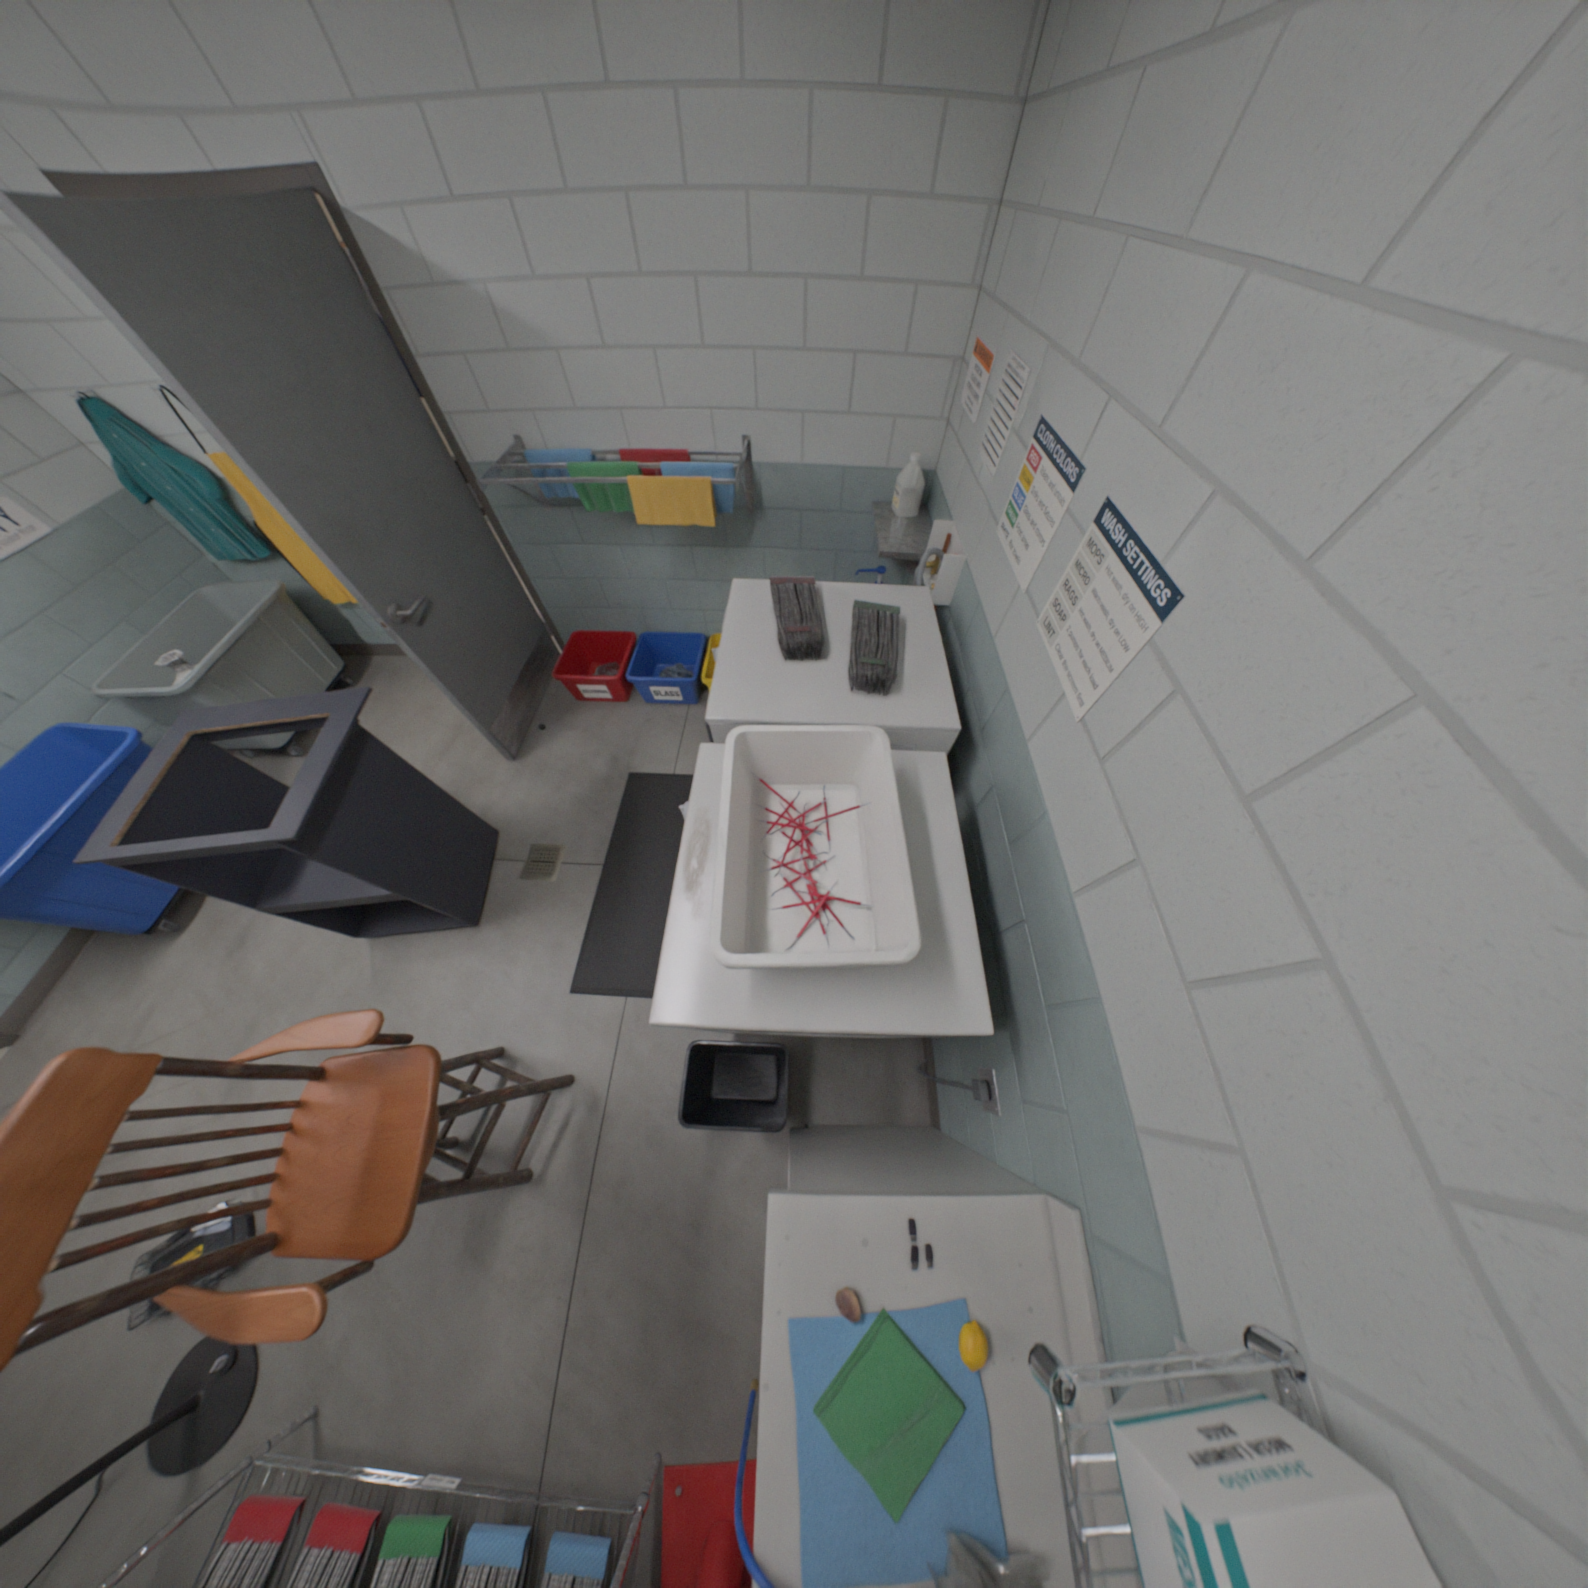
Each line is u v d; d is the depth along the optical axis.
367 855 1.406
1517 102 0.279
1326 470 0.423
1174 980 0.612
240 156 1.086
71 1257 0.592
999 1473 0.637
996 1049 1.157
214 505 1.931
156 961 1.804
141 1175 0.688
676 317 1.480
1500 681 0.299
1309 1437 0.321
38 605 1.629
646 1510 0.980
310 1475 1.057
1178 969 0.609
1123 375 0.731
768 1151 1.571
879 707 1.222
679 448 1.858
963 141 1.109
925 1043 1.767
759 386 1.661
